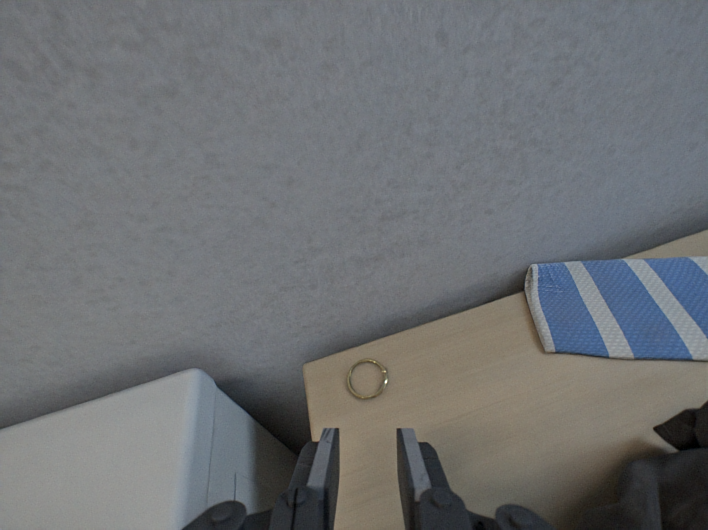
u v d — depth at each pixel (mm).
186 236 153
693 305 206
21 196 123
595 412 175
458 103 144
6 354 171
